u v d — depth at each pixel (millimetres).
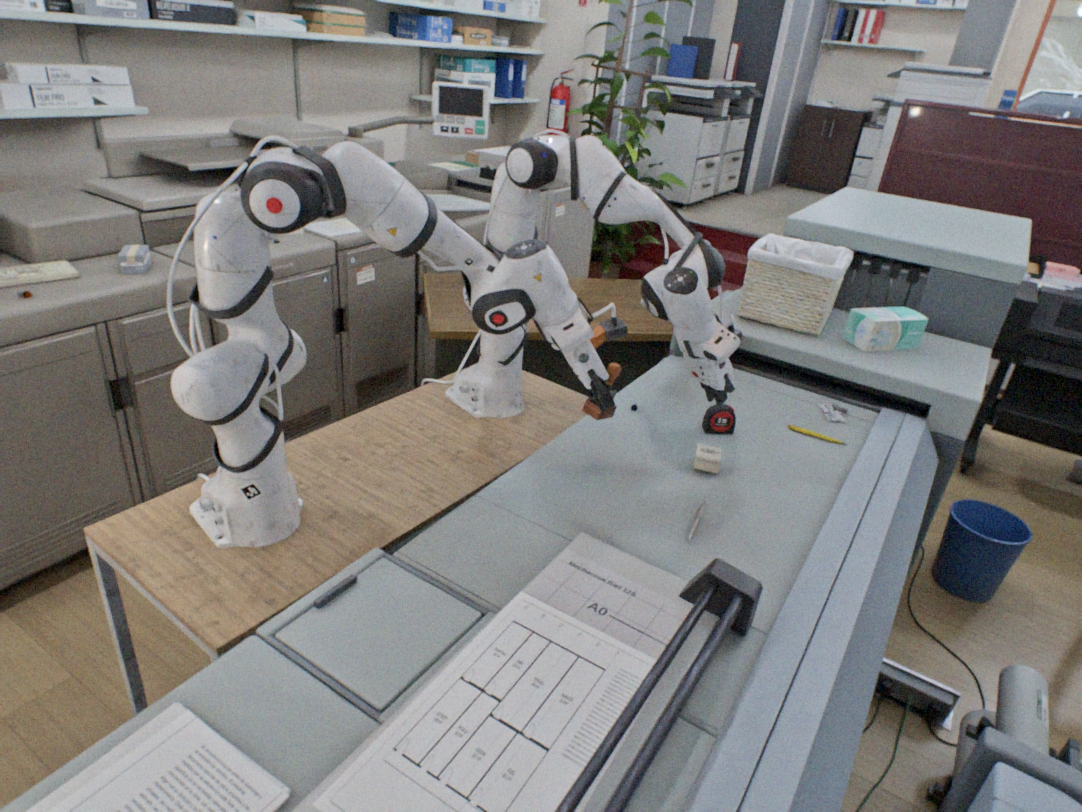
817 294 1977
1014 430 3501
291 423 3135
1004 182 4861
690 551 1264
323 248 2966
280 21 3504
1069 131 4581
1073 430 3340
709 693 987
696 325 1402
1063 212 4743
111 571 1367
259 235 1098
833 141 7849
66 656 2195
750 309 2089
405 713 888
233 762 824
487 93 3773
